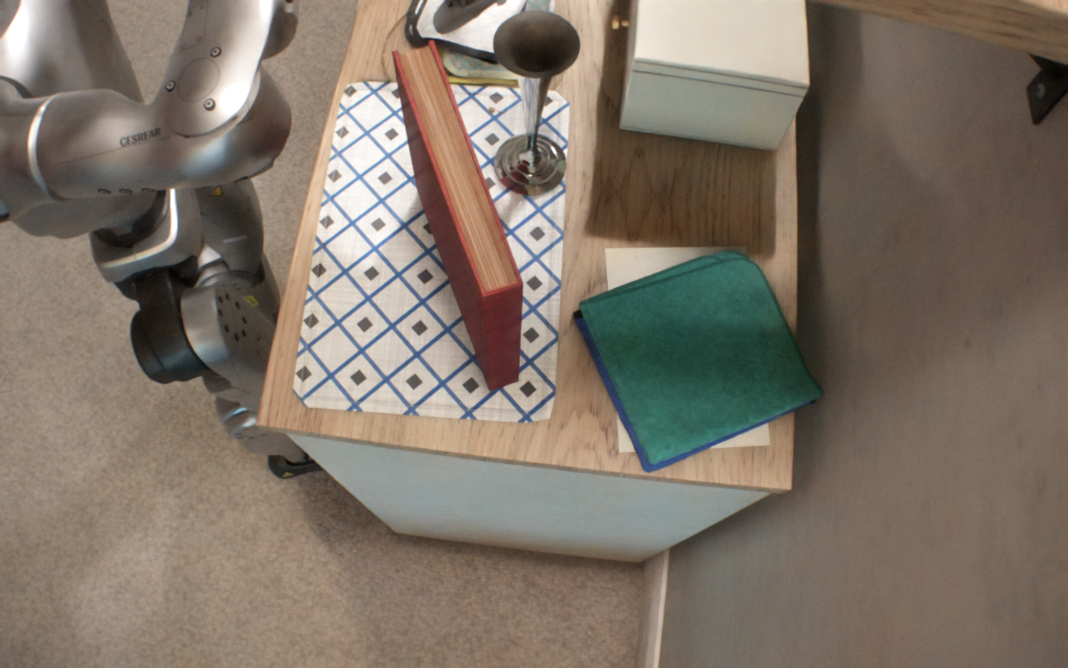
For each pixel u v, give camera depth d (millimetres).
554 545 1363
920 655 457
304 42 1833
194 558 1461
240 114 446
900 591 504
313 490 1514
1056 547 341
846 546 612
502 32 617
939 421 489
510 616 1457
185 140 447
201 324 871
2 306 1600
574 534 1188
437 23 626
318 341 717
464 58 805
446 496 980
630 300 726
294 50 1825
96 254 829
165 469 1512
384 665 1419
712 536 1073
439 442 696
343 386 705
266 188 1709
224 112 442
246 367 934
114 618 1413
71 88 555
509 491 889
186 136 447
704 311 725
